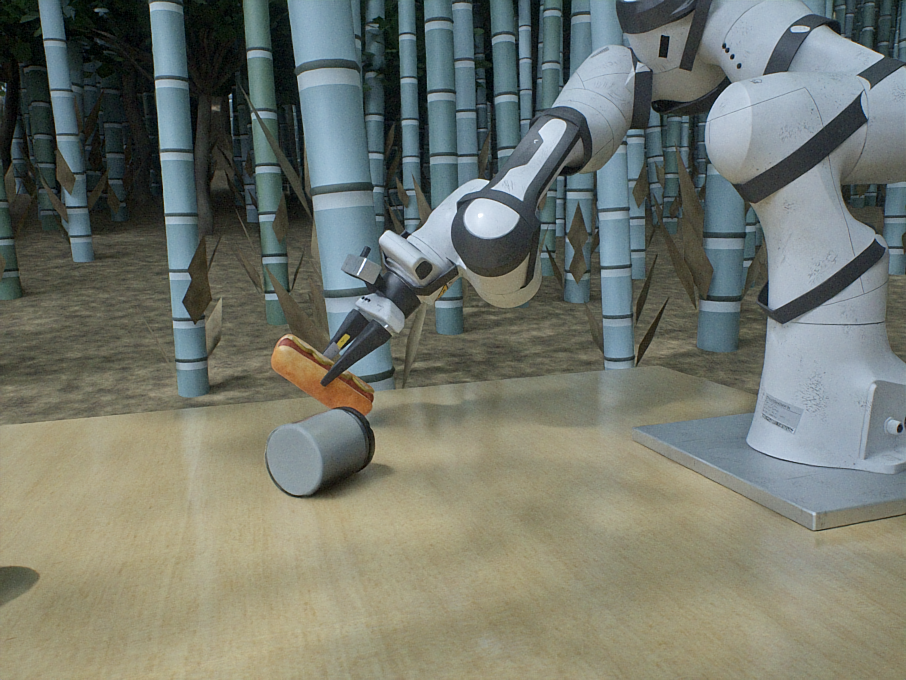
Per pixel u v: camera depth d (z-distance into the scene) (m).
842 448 0.696
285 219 3.007
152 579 0.539
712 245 2.719
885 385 0.697
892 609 0.472
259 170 3.000
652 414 0.977
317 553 0.576
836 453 0.698
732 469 0.702
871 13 7.634
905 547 0.561
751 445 0.768
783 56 0.760
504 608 0.485
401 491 0.709
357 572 0.542
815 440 0.707
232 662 0.431
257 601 0.502
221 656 0.438
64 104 3.893
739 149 0.681
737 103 0.678
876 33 23.765
